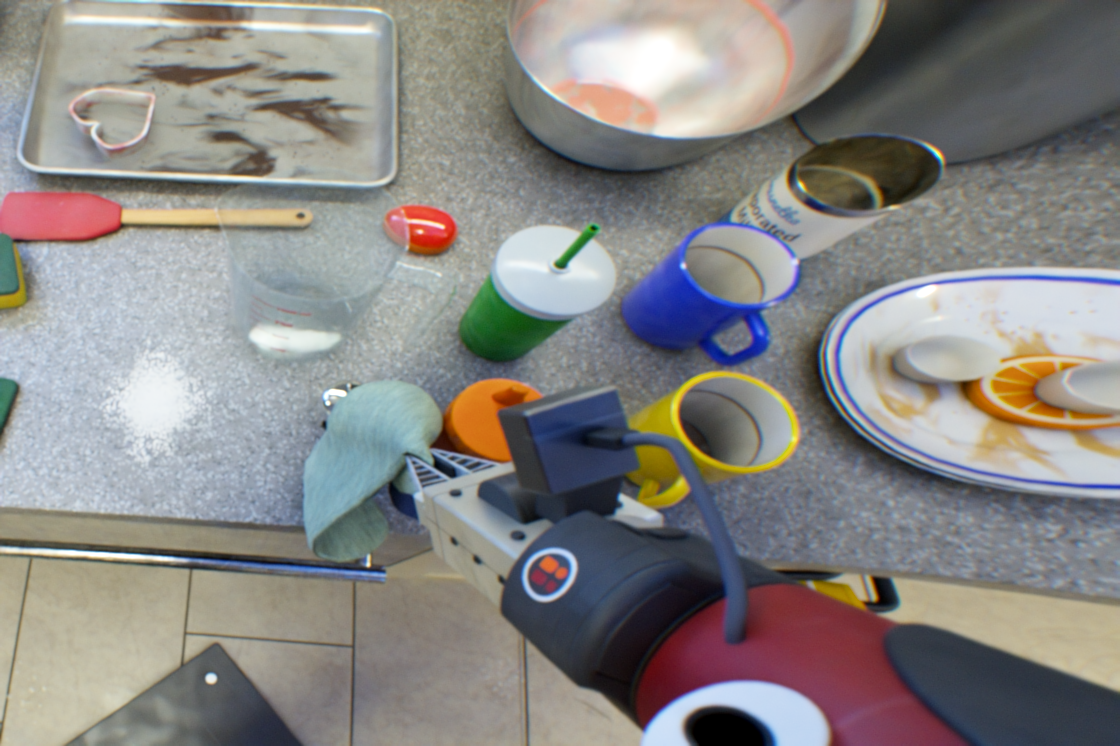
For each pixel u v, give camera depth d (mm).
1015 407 599
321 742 1374
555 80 727
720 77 689
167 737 1371
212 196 700
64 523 926
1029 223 668
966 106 638
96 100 727
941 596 1442
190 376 640
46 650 1437
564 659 270
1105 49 604
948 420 603
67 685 1415
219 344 650
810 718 214
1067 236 663
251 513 600
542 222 683
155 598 1464
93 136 699
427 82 739
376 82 737
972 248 663
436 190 697
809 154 600
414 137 717
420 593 1457
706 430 599
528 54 709
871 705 212
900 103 650
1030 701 205
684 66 706
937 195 681
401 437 492
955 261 660
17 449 622
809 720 214
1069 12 593
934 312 629
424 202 692
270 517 599
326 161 708
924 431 598
